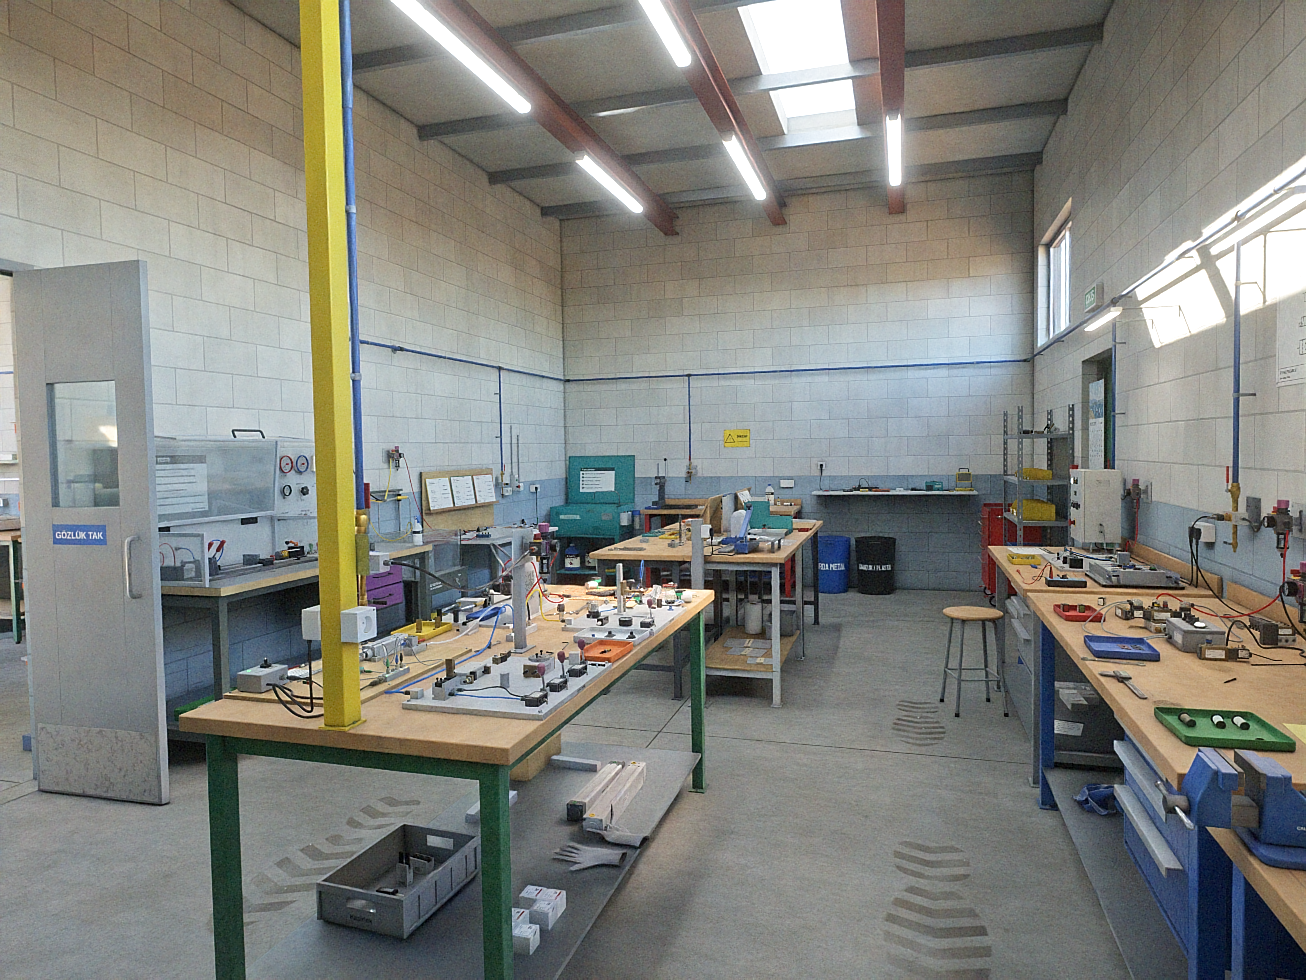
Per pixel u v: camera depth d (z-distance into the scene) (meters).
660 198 8.469
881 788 3.625
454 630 2.923
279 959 2.190
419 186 6.777
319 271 1.849
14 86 3.686
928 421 8.482
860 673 5.464
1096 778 3.277
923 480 8.521
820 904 2.714
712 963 2.413
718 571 6.005
